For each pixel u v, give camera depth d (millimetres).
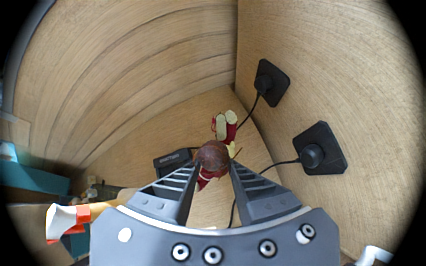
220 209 184
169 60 186
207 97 326
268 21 69
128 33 82
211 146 86
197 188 89
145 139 291
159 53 156
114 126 246
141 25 83
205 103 316
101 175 250
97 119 176
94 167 274
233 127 115
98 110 161
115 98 178
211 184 214
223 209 184
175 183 62
